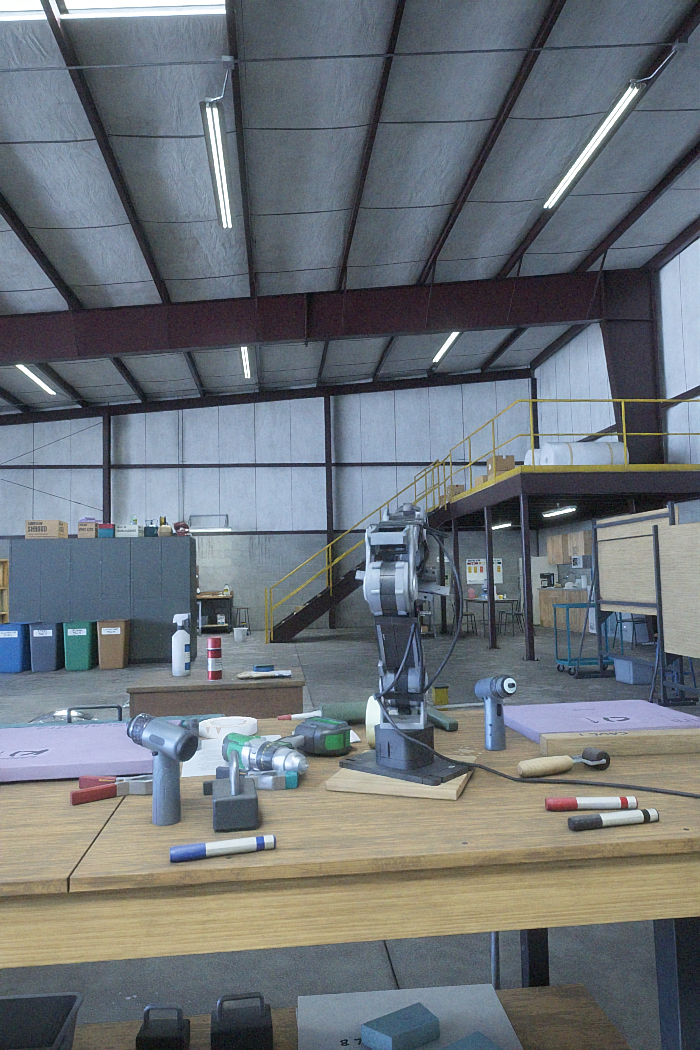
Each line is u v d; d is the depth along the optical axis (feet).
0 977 7.459
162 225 31.562
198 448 59.082
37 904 2.837
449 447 61.181
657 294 42.273
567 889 3.047
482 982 7.156
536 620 55.719
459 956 7.654
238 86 22.533
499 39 22.544
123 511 58.114
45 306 38.509
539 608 55.810
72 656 33.959
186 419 59.191
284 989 7.117
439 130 26.849
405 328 40.219
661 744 4.482
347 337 39.841
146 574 36.518
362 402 60.702
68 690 27.597
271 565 58.461
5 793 3.980
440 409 61.268
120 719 5.688
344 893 2.956
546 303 41.158
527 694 24.162
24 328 38.168
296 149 27.038
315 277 38.922
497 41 22.615
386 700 4.100
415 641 3.937
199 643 47.164
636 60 24.274
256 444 59.640
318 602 46.394
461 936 8.077
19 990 7.211
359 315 40.017
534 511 48.102
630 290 41.710
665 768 4.164
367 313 40.068
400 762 3.975
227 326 39.227
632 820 3.240
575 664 28.250
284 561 58.588
